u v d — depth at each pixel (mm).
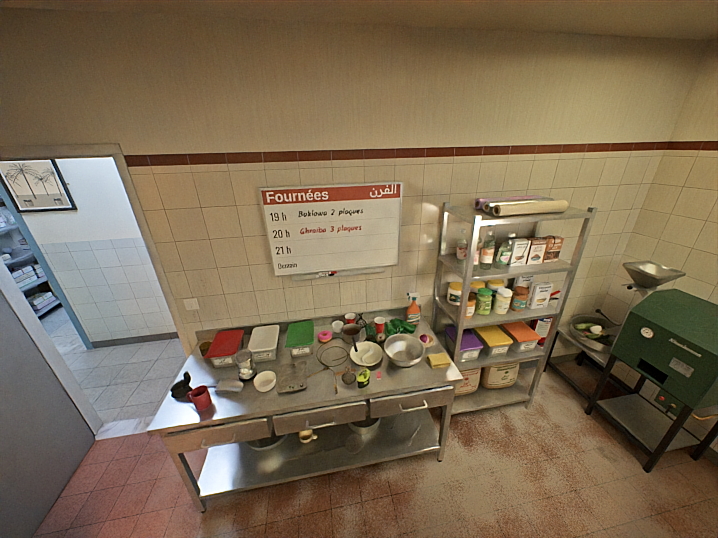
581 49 1640
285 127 1528
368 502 1750
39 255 2673
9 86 1264
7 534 1501
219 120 1461
